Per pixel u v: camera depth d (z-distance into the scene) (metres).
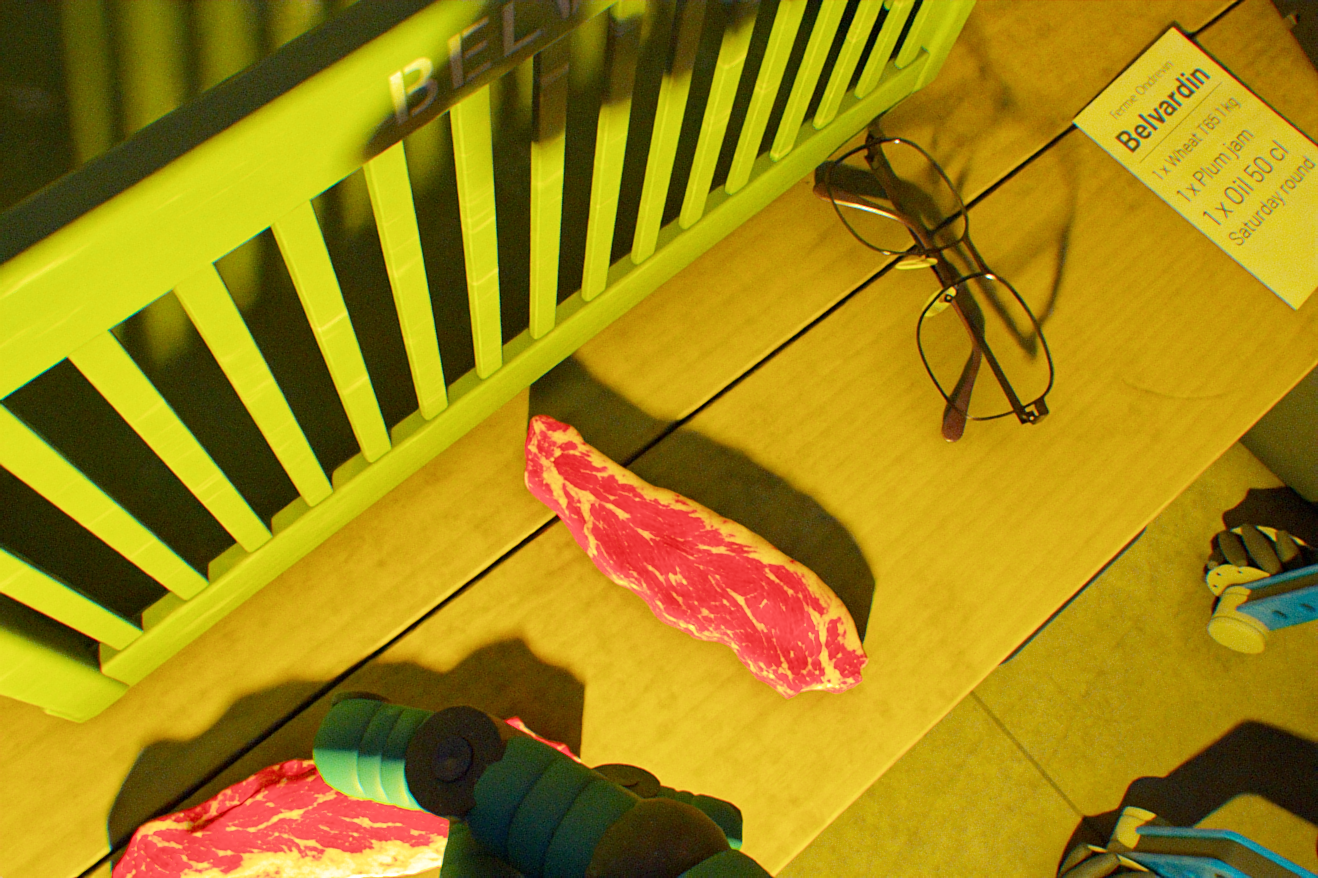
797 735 0.387
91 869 0.353
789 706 0.390
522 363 0.385
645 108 0.452
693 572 0.390
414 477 0.400
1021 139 0.479
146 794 0.357
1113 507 0.429
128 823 0.353
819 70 0.376
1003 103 0.484
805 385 0.430
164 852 0.343
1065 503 0.427
